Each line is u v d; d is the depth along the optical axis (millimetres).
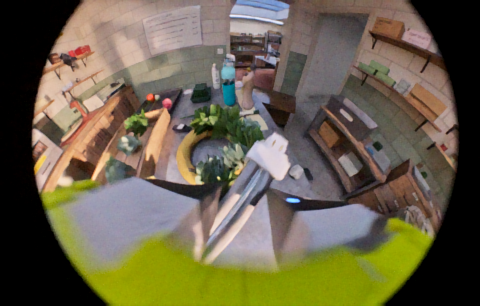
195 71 1481
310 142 1641
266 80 3546
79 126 404
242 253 182
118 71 895
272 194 70
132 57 884
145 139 382
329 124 1280
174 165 328
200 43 1160
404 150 452
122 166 229
